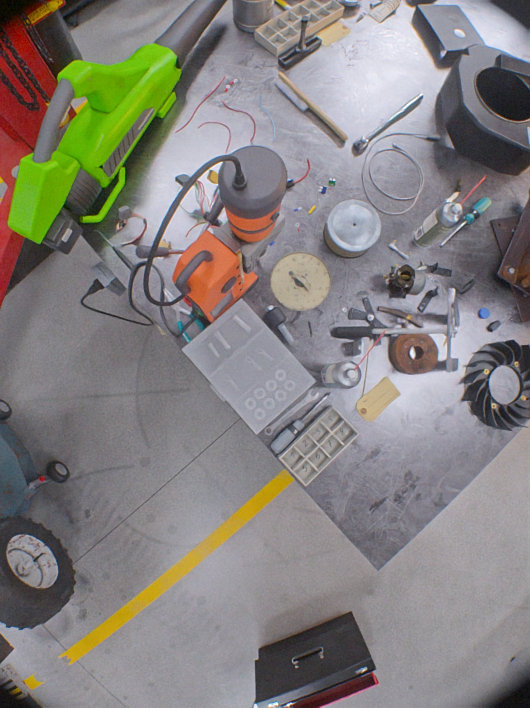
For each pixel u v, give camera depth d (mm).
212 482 1802
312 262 972
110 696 1697
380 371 956
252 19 980
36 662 1701
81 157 822
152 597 1750
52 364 1830
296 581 1772
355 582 1777
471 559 1795
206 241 666
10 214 777
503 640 1760
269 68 1019
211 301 731
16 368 1824
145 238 970
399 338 958
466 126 921
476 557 1796
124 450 1805
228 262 663
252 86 1012
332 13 1003
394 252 981
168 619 1743
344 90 1018
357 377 787
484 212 997
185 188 423
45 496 1778
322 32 1033
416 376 957
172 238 972
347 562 1784
